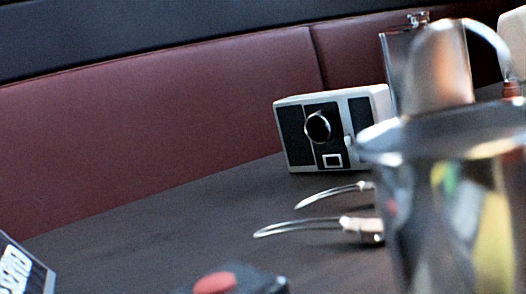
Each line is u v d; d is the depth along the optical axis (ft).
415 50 0.526
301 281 0.758
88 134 2.468
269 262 0.850
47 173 2.346
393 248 0.509
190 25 2.887
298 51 3.303
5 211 2.218
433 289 0.481
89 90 2.454
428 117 0.624
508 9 4.799
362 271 0.757
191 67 2.826
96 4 2.501
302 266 0.811
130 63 2.602
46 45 2.353
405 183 0.451
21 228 2.278
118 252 1.038
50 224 2.378
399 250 0.497
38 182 2.319
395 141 0.595
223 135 3.005
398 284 0.533
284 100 1.360
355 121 1.291
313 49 3.386
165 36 2.793
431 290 0.483
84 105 2.439
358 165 1.339
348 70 3.591
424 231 0.459
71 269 0.980
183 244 1.018
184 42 2.883
